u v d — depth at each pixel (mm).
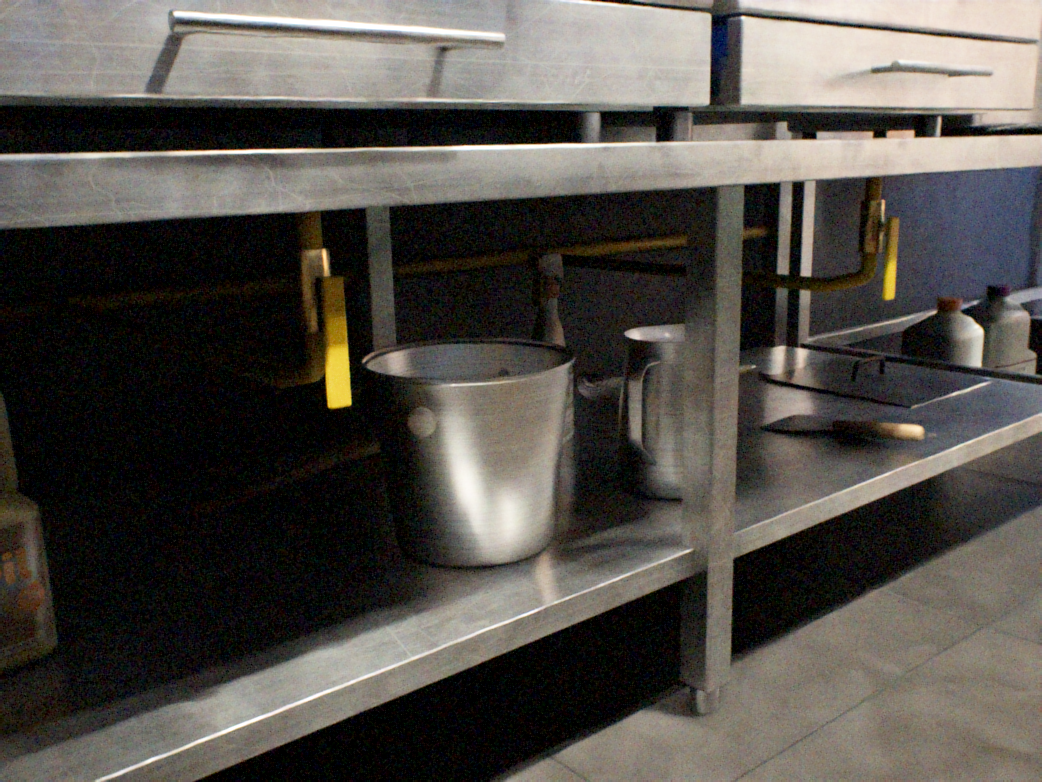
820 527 1653
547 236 1768
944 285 2671
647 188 883
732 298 1014
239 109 766
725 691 1163
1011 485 1833
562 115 1070
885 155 1109
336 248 1510
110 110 737
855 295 2411
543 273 1389
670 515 1173
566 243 1799
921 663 1216
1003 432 1499
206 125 1149
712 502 1049
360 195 704
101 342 1315
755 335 2191
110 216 600
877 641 1272
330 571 1037
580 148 826
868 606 1368
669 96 909
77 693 811
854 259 2383
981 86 1253
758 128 2075
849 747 1050
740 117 1303
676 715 1116
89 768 711
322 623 923
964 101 1233
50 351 1277
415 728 1102
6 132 1201
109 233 1299
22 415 1269
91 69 599
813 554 1545
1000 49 1267
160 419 1382
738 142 950
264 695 802
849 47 1068
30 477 1287
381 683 839
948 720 1095
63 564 1070
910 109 1270
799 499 1217
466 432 984
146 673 840
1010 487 1823
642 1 873
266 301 1452
